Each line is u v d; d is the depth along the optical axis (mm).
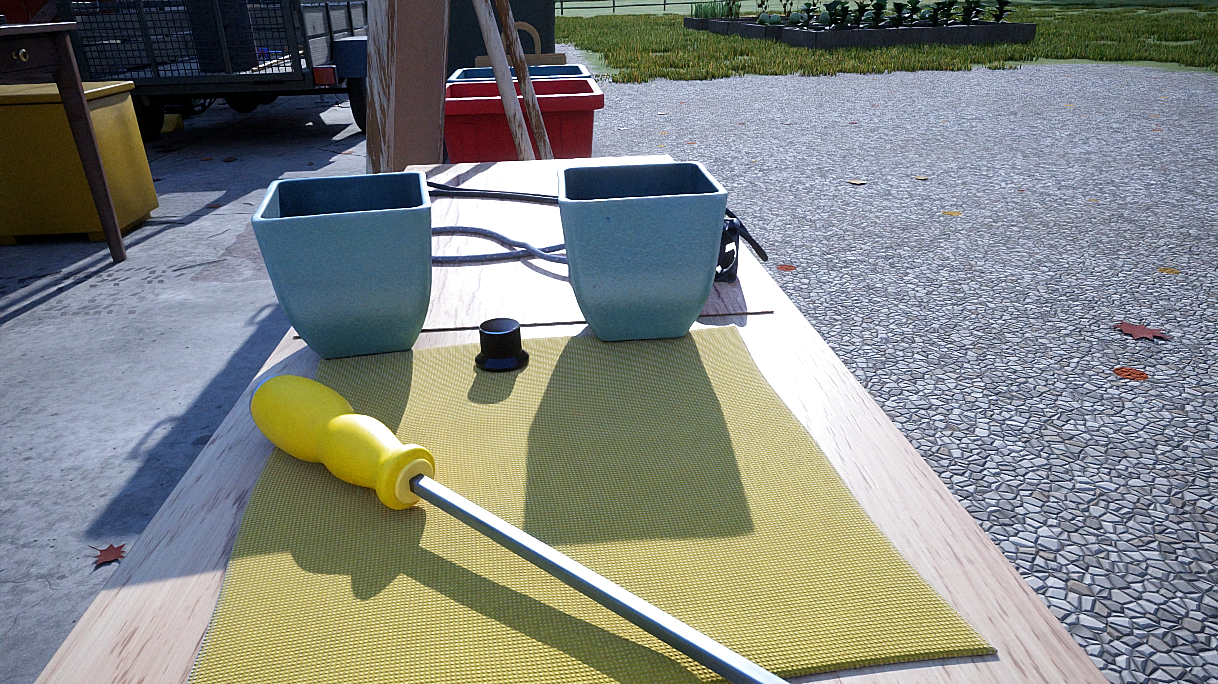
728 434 359
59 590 1191
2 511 1382
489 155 1556
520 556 271
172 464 1508
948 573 272
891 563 275
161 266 2641
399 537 297
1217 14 16954
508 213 726
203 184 3809
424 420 376
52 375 1885
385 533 299
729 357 432
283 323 2149
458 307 512
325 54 4616
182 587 276
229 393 1774
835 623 251
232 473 342
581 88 1762
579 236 407
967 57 8400
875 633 246
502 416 379
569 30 16184
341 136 5017
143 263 2677
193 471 344
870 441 352
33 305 2329
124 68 4602
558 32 16182
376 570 280
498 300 521
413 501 307
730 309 496
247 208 3346
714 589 267
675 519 302
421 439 361
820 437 356
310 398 332
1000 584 267
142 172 3117
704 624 252
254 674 238
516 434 364
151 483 1450
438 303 519
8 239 2911
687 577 273
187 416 1681
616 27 17508
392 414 383
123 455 1542
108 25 4455
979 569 274
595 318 436
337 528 303
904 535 291
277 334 2079
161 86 4232
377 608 263
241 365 1908
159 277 2536
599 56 9867
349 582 275
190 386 1811
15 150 2767
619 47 10562
